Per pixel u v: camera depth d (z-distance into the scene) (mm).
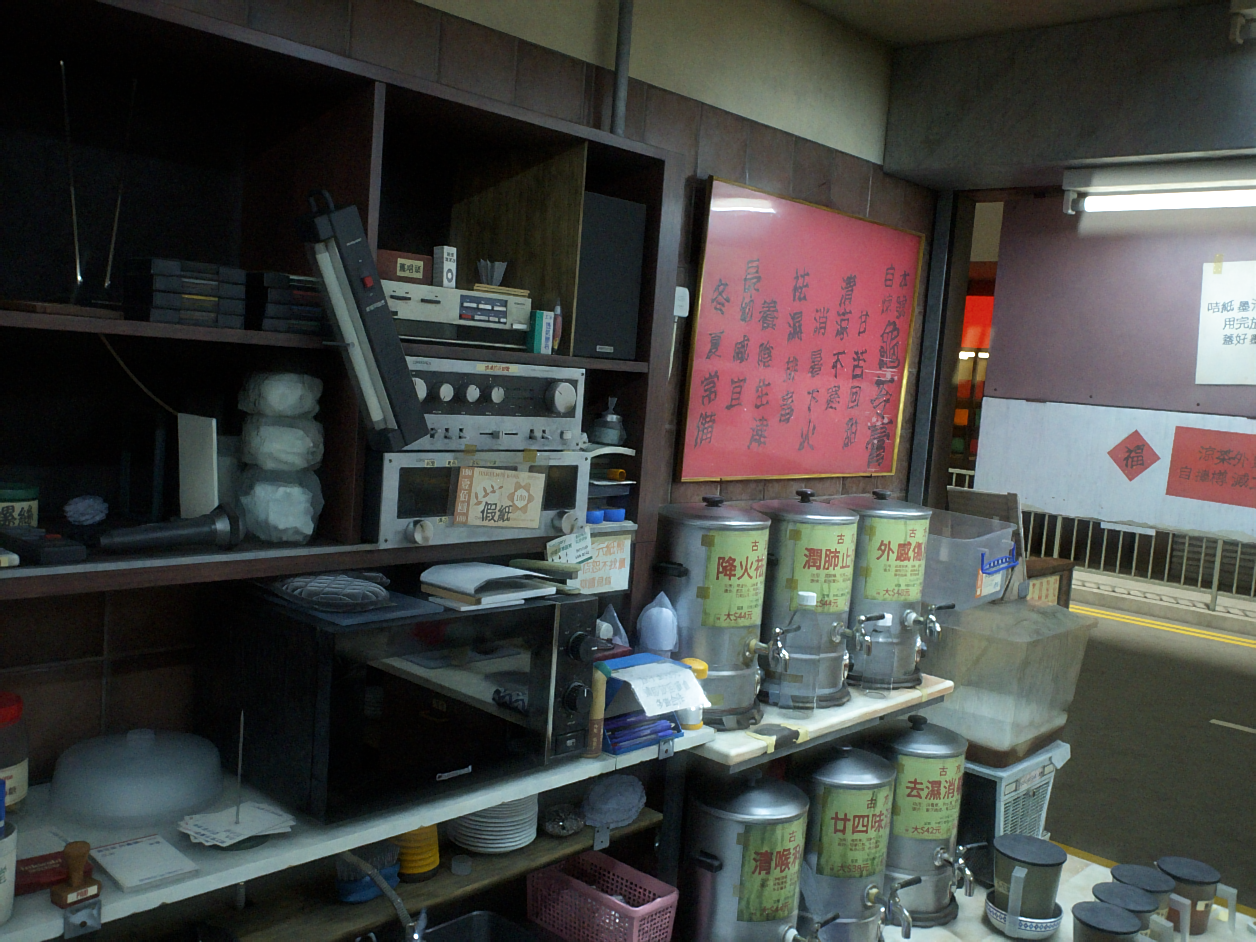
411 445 1496
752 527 1888
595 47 1972
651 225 1830
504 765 1522
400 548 1521
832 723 2001
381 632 1350
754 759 1862
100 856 1219
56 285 1495
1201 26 2209
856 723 2065
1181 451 2535
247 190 1624
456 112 1566
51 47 1373
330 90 1480
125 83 1528
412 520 1465
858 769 2035
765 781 1930
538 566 1645
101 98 1508
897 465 2895
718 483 2368
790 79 2383
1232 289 2462
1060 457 2717
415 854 1576
